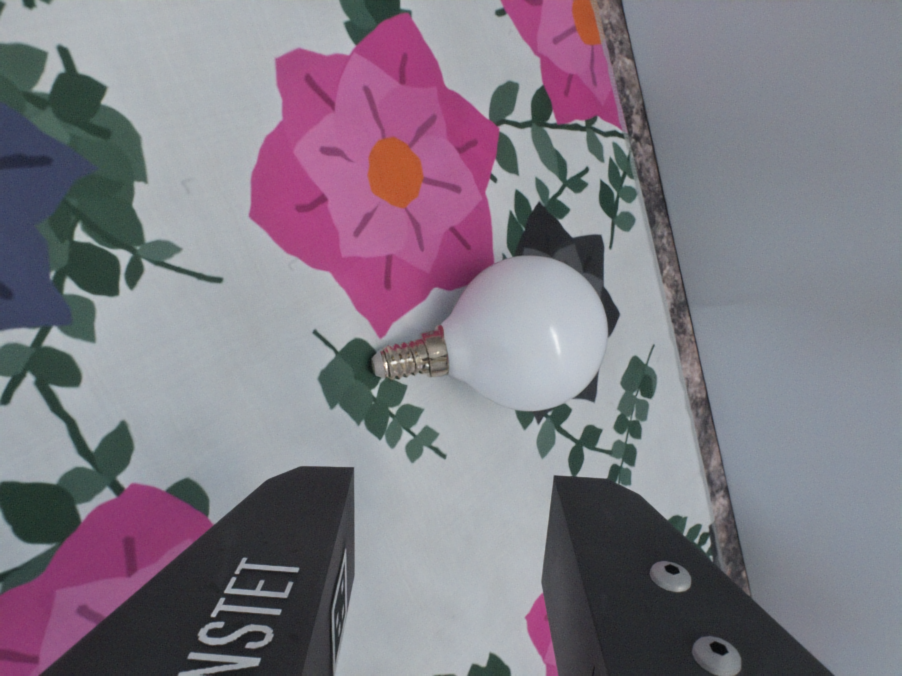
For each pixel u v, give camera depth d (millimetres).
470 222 240
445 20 229
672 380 331
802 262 288
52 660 159
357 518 213
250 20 184
